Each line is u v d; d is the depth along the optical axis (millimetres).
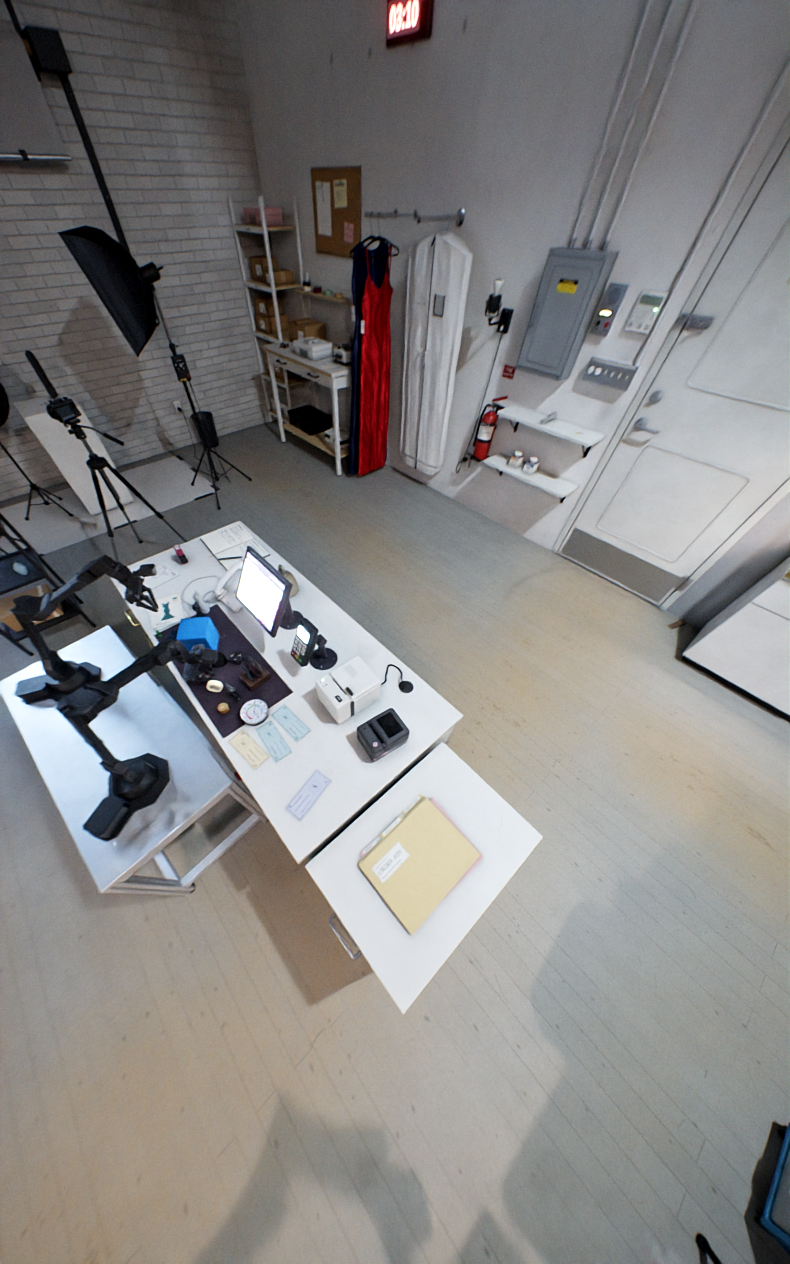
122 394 3561
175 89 2670
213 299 3553
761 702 2125
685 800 1804
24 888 1569
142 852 1086
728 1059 1269
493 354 2560
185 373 2768
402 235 2593
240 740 1188
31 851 1656
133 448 3899
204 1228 1060
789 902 1549
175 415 3958
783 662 1907
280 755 1157
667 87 1508
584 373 2229
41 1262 1026
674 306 1812
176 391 3828
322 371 3091
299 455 4084
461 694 2175
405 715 1247
